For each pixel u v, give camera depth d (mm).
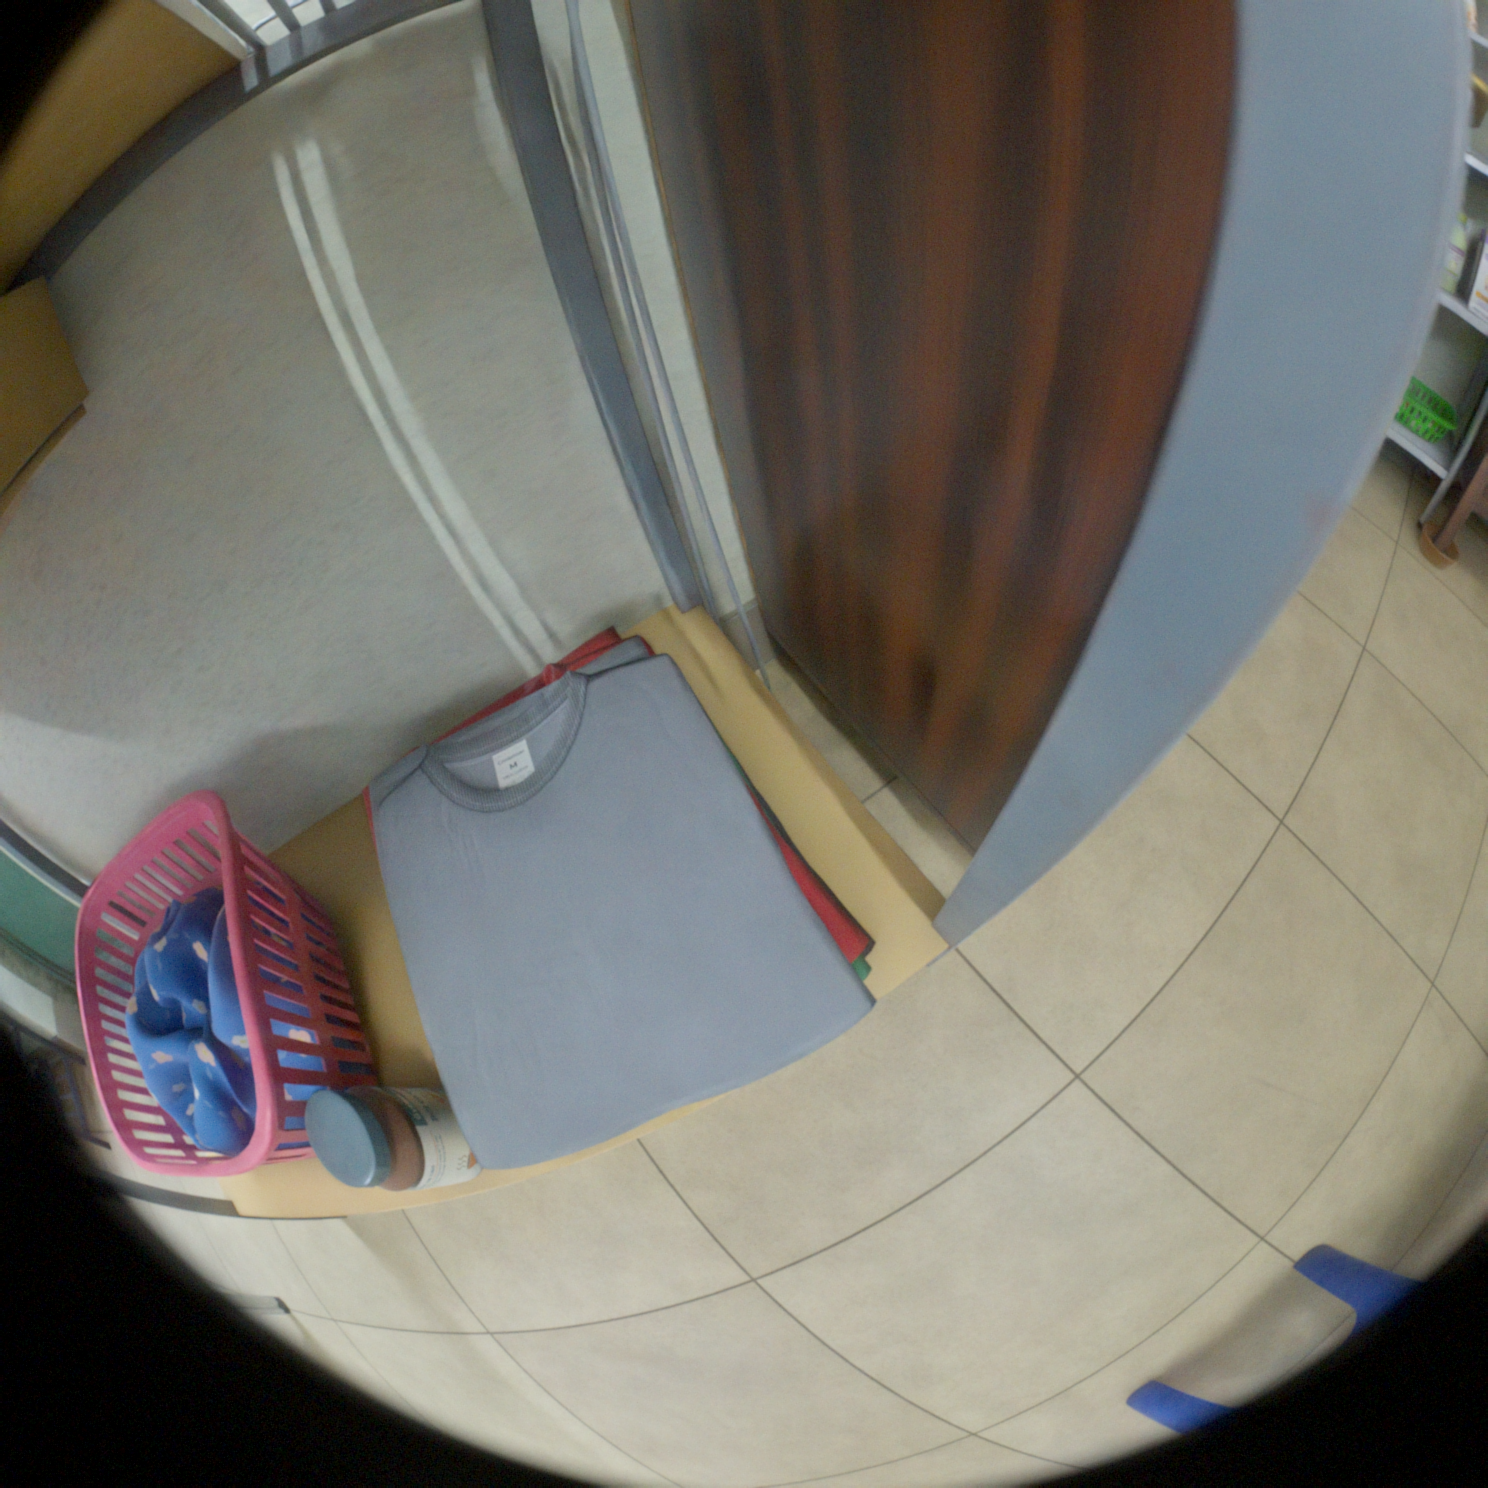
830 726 702
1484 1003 216
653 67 248
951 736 404
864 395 280
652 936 309
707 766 389
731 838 353
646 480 454
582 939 307
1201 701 78
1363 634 669
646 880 334
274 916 297
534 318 353
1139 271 128
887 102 157
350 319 266
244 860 257
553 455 429
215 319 193
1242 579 62
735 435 460
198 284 171
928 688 396
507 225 298
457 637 464
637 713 421
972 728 368
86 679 192
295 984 242
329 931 333
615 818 363
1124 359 150
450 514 398
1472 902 333
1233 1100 321
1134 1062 389
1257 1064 340
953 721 388
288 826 422
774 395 364
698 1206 331
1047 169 131
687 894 328
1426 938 342
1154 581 77
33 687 135
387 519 363
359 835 421
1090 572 210
